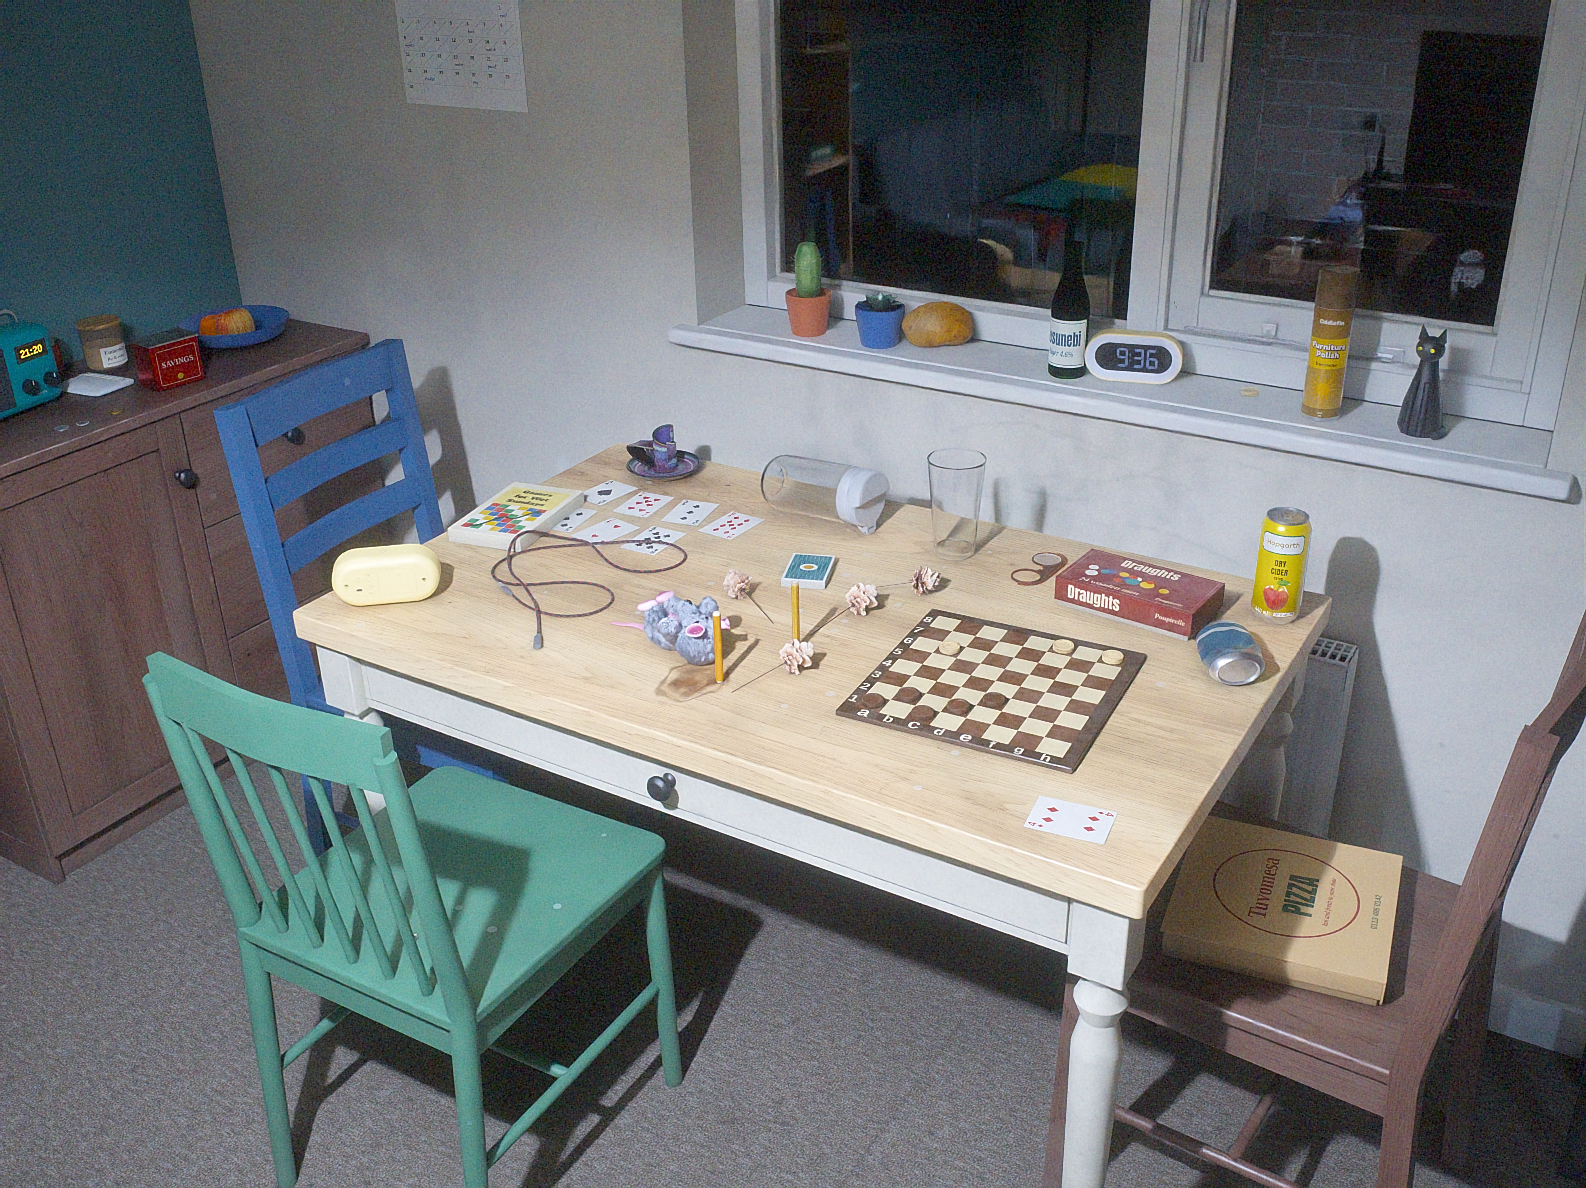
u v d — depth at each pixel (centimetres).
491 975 188.2
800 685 190.7
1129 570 208.4
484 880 205.6
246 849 187.8
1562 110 199.5
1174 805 165.6
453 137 281.5
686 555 225.0
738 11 256.6
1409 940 190.5
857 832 175.6
